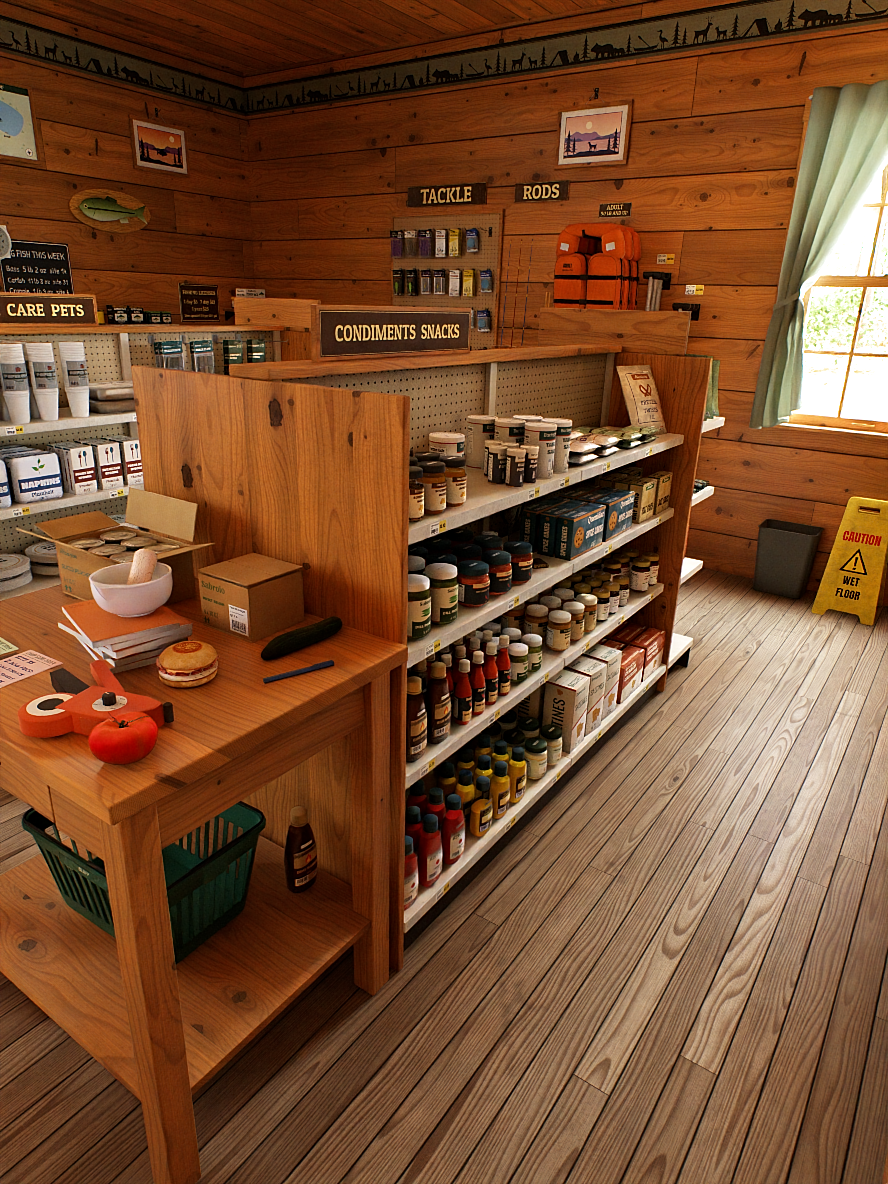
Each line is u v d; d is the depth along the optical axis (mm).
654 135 4281
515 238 4906
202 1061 1373
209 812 1236
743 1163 1449
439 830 2005
